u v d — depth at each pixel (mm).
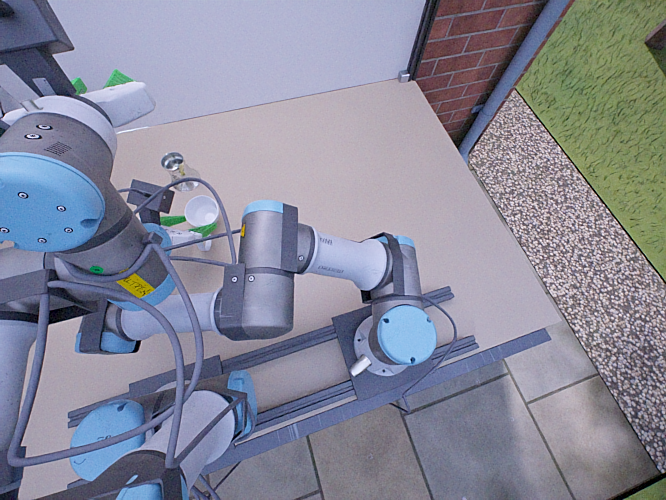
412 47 904
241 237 365
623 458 1296
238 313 317
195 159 822
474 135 1579
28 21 215
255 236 350
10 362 223
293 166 827
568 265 1653
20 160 163
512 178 1875
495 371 1414
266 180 805
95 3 586
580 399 1382
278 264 343
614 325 1530
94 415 367
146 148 829
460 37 1090
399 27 833
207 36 701
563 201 1823
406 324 429
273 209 365
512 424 1329
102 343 340
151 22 642
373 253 450
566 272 1636
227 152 836
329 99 936
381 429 1298
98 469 346
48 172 166
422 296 474
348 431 1289
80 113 232
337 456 1251
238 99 874
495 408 1351
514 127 2050
